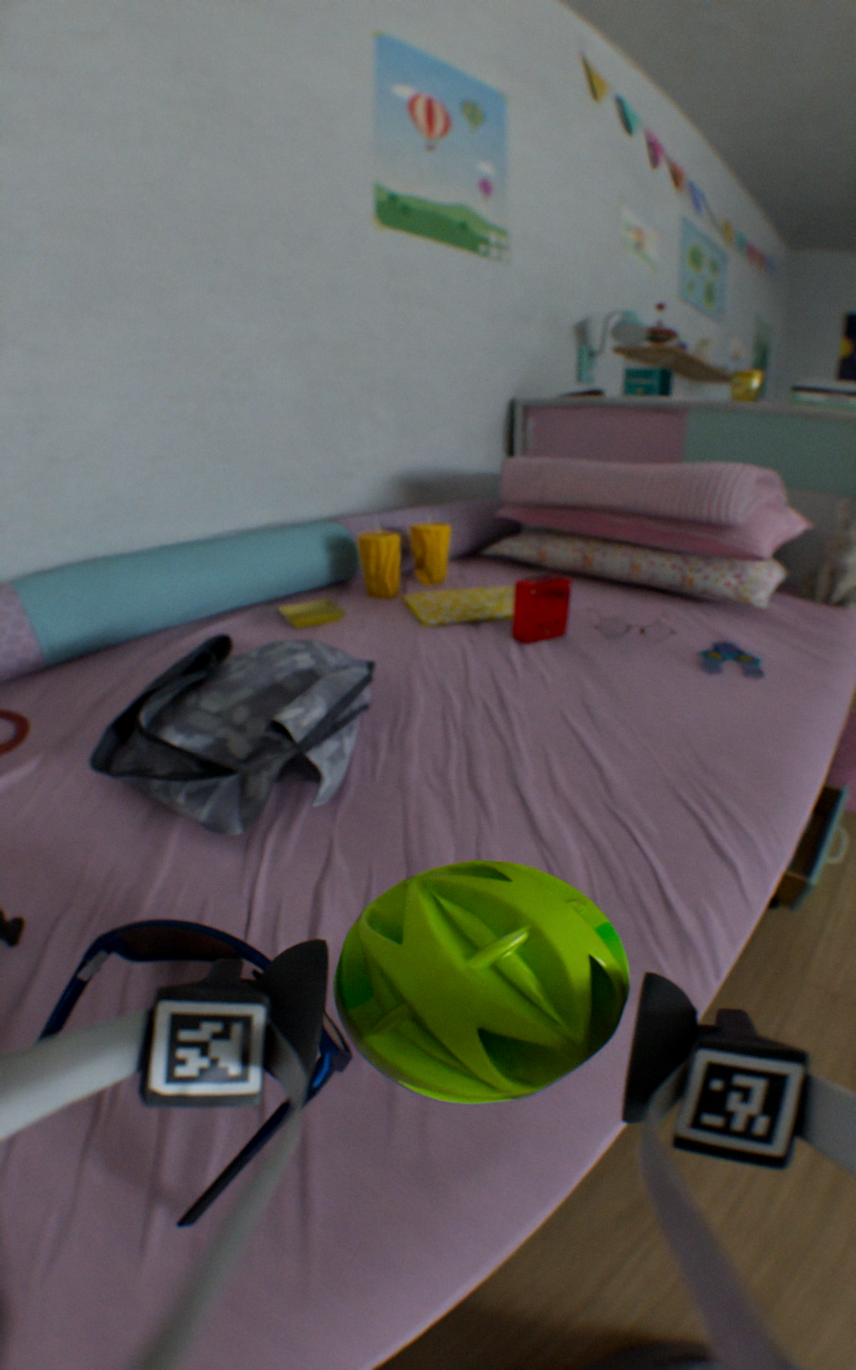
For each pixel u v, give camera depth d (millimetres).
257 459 910
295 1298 106
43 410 611
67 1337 63
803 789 432
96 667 651
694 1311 273
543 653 696
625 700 579
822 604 930
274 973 99
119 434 712
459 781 443
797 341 2931
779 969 747
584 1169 174
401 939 123
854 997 674
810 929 817
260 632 765
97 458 704
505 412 1341
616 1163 480
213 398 796
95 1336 68
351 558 943
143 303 631
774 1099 60
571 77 870
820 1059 583
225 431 840
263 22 397
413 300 978
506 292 1148
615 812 404
